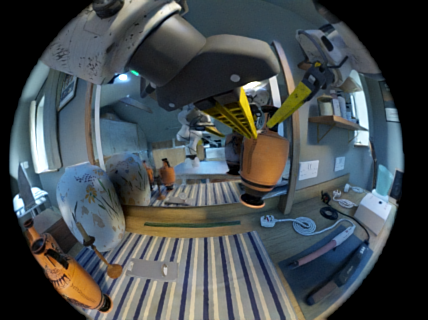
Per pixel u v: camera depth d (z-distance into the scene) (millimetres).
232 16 257
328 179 444
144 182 366
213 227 398
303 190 429
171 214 446
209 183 366
